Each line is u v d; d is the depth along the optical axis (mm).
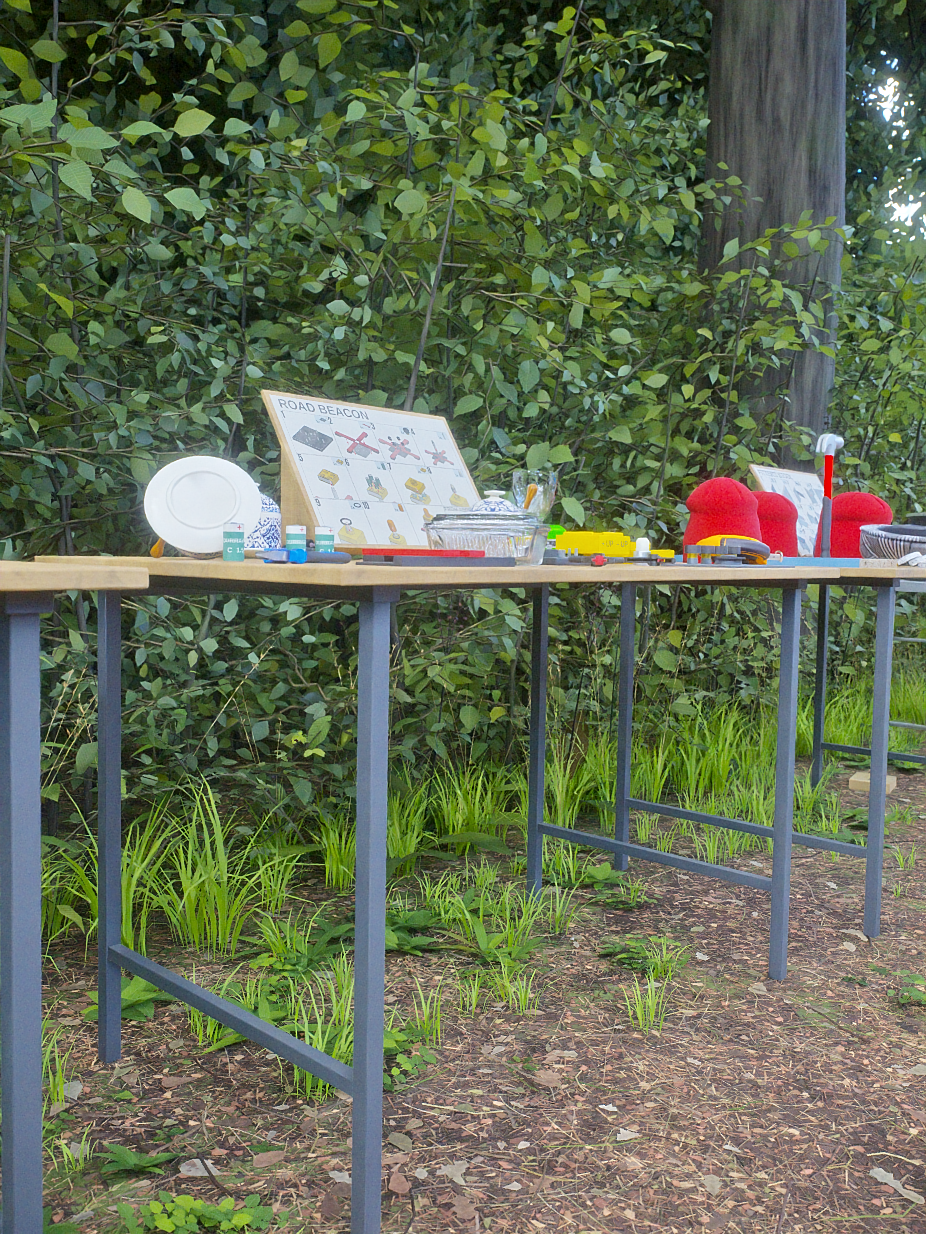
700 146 7097
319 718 2464
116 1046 1567
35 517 2997
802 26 4361
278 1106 1446
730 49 4495
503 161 3051
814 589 3627
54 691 2334
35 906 861
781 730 1891
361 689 1137
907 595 6076
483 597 2761
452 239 3272
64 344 2031
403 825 2566
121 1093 1473
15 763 842
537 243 3258
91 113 4304
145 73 2707
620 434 2917
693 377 4540
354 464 1799
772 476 3055
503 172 2945
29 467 2213
